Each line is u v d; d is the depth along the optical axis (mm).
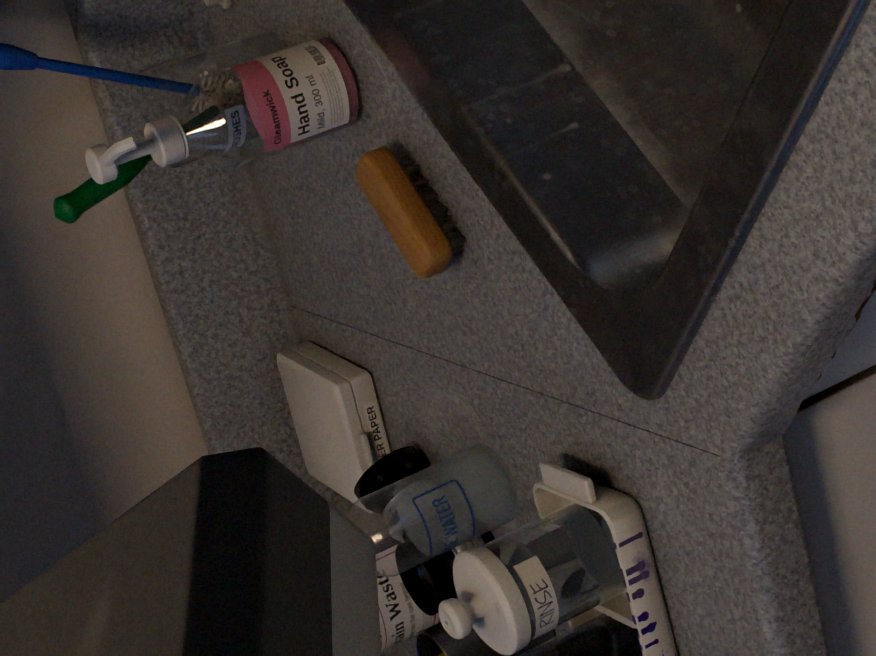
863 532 1073
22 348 1434
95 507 1485
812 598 1028
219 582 70
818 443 1044
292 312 1508
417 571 1338
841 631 1077
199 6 1421
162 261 1456
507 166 1082
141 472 1500
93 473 1480
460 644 1252
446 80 1111
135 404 1488
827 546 1061
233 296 1490
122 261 1462
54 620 78
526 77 1119
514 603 1076
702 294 938
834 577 1067
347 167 1293
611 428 1092
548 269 1078
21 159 1408
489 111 1101
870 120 776
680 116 1117
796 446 1036
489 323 1185
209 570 71
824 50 778
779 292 885
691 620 1095
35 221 1422
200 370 1487
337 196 1329
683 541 1066
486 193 1108
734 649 1061
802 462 1040
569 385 1119
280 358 1475
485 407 1241
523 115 1102
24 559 1463
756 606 1020
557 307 1094
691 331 963
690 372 987
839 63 780
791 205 850
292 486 78
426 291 1254
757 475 993
